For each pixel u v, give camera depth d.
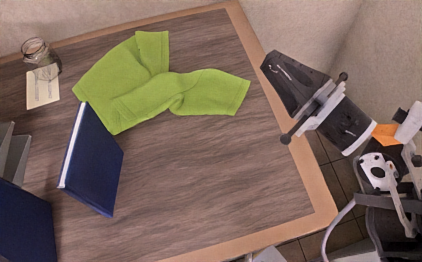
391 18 0.921
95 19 0.795
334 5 1.015
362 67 1.156
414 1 0.809
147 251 0.570
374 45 1.046
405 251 0.327
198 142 0.670
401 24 0.887
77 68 0.762
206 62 0.767
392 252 0.341
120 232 0.585
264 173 0.640
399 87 0.981
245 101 0.716
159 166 0.646
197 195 0.619
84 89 0.730
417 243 0.332
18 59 0.781
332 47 1.250
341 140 0.341
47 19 0.742
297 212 0.604
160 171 0.641
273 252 0.831
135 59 0.751
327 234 0.412
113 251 0.569
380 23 0.979
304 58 1.270
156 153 0.659
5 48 0.773
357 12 1.080
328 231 0.409
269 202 0.613
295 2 0.956
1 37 0.738
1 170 0.554
